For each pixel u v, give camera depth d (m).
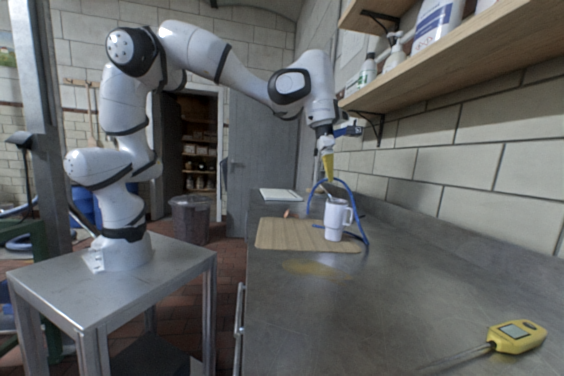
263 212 0.811
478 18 0.325
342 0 1.381
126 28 0.453
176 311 1.387
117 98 0.538
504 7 0.291
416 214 0.661
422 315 0.302
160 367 0.793
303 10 2.565
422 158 0.673
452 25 0.473
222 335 1.229
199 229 2.318
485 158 0.492
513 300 0.355
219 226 3.107
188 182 5.613
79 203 2.604
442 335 0.268
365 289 0.355
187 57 0.499
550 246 0.380
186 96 5.527
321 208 0.960
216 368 1.039
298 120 2.496
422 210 0.664
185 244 0.842
